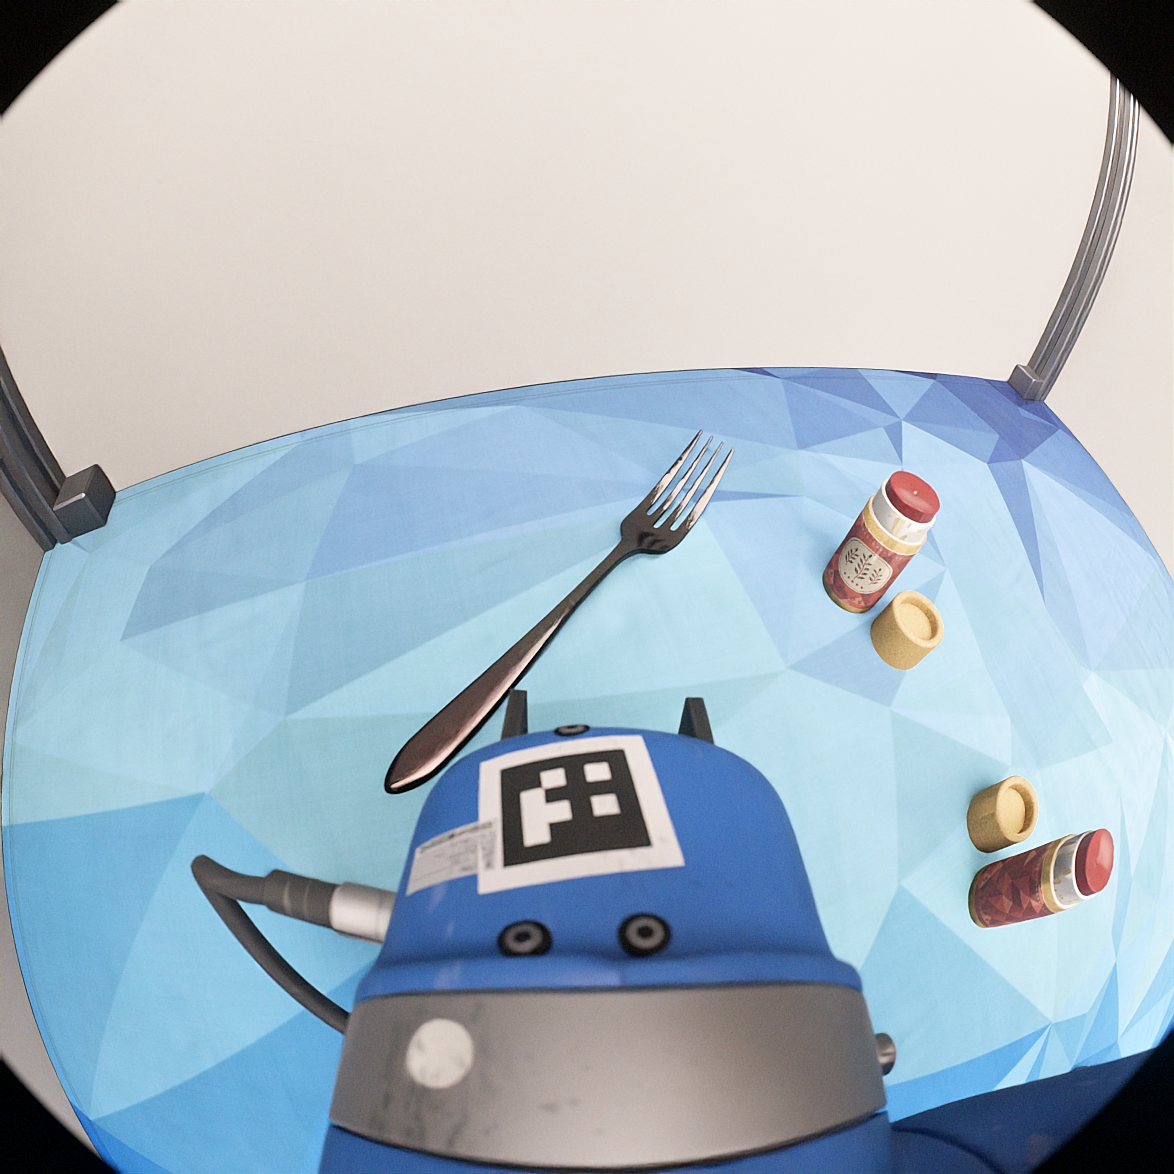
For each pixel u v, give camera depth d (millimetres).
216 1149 56
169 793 140
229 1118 70
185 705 161
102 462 203
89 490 192
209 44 68
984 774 161
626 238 218
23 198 64
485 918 59
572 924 56
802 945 56
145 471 223
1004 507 259
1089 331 286
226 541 206
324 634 184
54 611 175
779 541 224
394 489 228
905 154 184
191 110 93
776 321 282
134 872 120
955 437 297
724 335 283
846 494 246
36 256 96
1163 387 212
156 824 133
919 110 154
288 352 212
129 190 106
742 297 262
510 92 143
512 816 75
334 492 225
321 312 202
